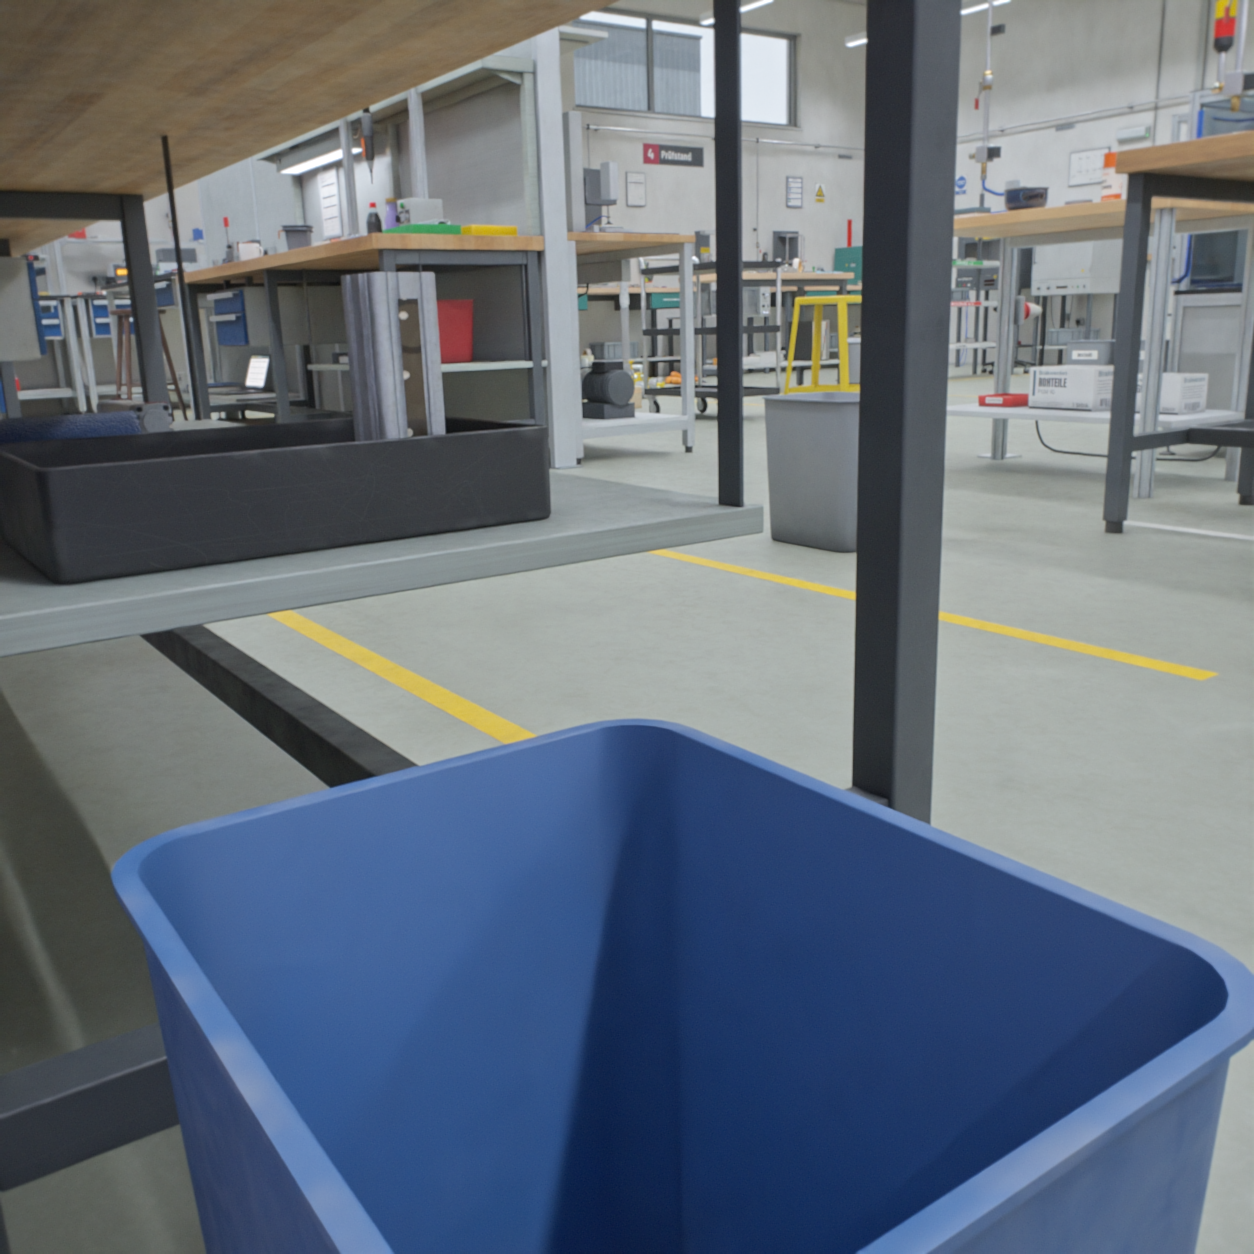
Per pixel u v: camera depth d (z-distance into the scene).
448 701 1.762
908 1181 0.448
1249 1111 0.807
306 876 0.469
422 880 0.500
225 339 5.833
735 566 2.672
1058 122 11.874
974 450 4.822
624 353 8.911
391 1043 0.504
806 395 2.987
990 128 12.533
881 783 0.855
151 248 9.455
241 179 7.053
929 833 0.419
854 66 13.302
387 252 4.089
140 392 9.618
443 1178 0.531
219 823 0.447
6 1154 0.536
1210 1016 0.329
